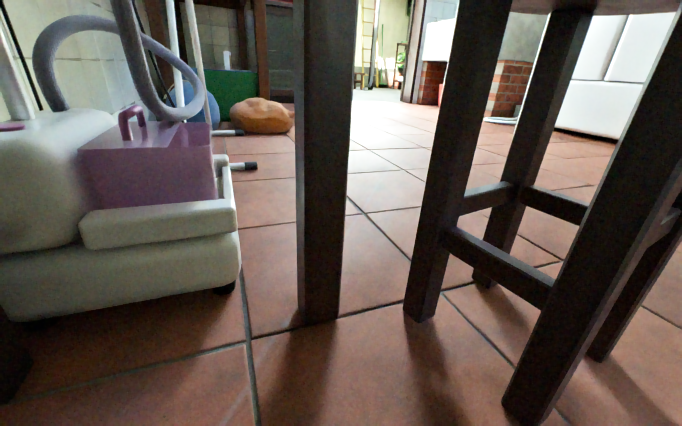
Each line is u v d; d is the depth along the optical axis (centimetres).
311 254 35.6
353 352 37.5
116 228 34.7
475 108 30.3
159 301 43.6
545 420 31.4
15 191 29.8
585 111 198.3
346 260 55.7
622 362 38.7
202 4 247.0
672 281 55.9
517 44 247.9
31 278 33.8
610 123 186.3
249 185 87.4
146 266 37.8
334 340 39.0
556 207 39.6
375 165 113.9
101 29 49.7
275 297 45.7
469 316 44.5
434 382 34.5
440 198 34.3
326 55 26.9
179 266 39.5
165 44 149.3
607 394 34.5
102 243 34.8
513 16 235.6
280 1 251.6
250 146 128.5
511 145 42.4
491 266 31.1
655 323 45.6
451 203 34.7
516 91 266.5
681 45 17.0
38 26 59.4
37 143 30.7
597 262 22.4
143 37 56.6
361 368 35.6
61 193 32.4
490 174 112.4
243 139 139.6
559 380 26.6
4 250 31.9
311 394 32.4
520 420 30.6
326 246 35.9
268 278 49.6
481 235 67.7
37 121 37.3
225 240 41.3
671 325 45.4
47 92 42.1
